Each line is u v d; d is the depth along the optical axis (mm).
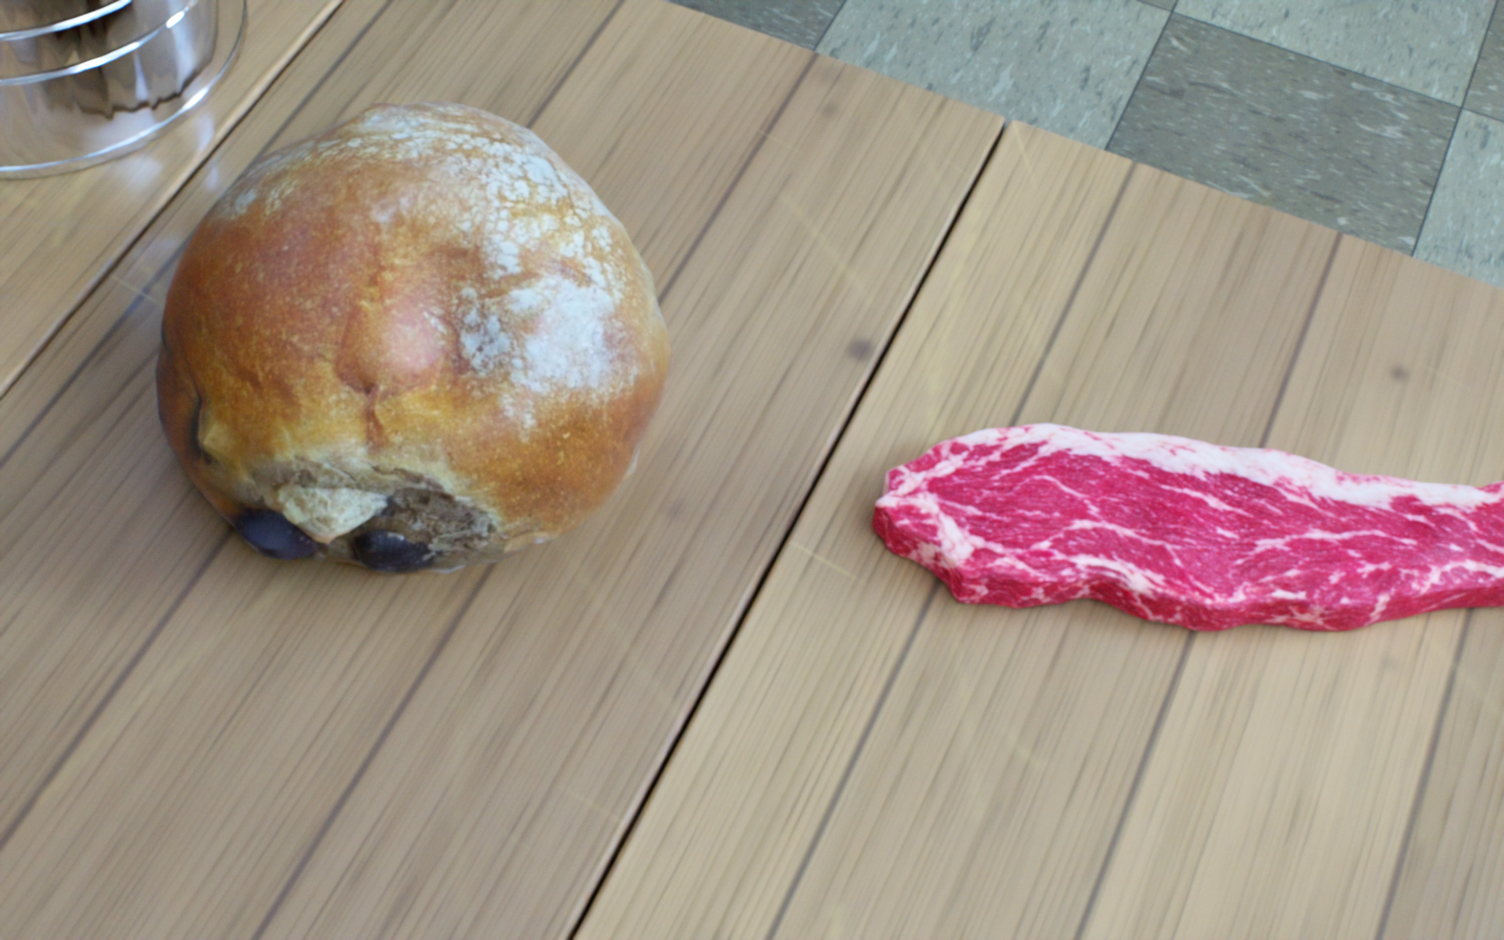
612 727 410
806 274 484
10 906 380
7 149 479
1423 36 1679
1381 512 440
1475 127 1619
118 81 477
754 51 527
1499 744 419
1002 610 432
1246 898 396
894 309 479
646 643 422
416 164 410
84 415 447
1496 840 406
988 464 442
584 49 524
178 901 383
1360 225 1548
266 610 421
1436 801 411
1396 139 1605
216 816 394
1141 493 439
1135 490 439
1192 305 485
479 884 389
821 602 430
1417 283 493
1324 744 417
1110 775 410
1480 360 480
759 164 504
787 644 424
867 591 432
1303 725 419
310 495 401
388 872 389
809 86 521
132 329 462
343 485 401
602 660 419
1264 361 476
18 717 403
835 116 515
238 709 407
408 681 413
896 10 1659
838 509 444
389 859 390
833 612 429
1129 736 416
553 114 510
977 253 491
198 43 492
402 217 402
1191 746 415
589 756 406
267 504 405
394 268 399
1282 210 1552
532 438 404
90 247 476
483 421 400
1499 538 438
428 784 400
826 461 456
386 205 402
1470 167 1592
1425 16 1694
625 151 504
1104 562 429
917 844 399
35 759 398
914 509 434
